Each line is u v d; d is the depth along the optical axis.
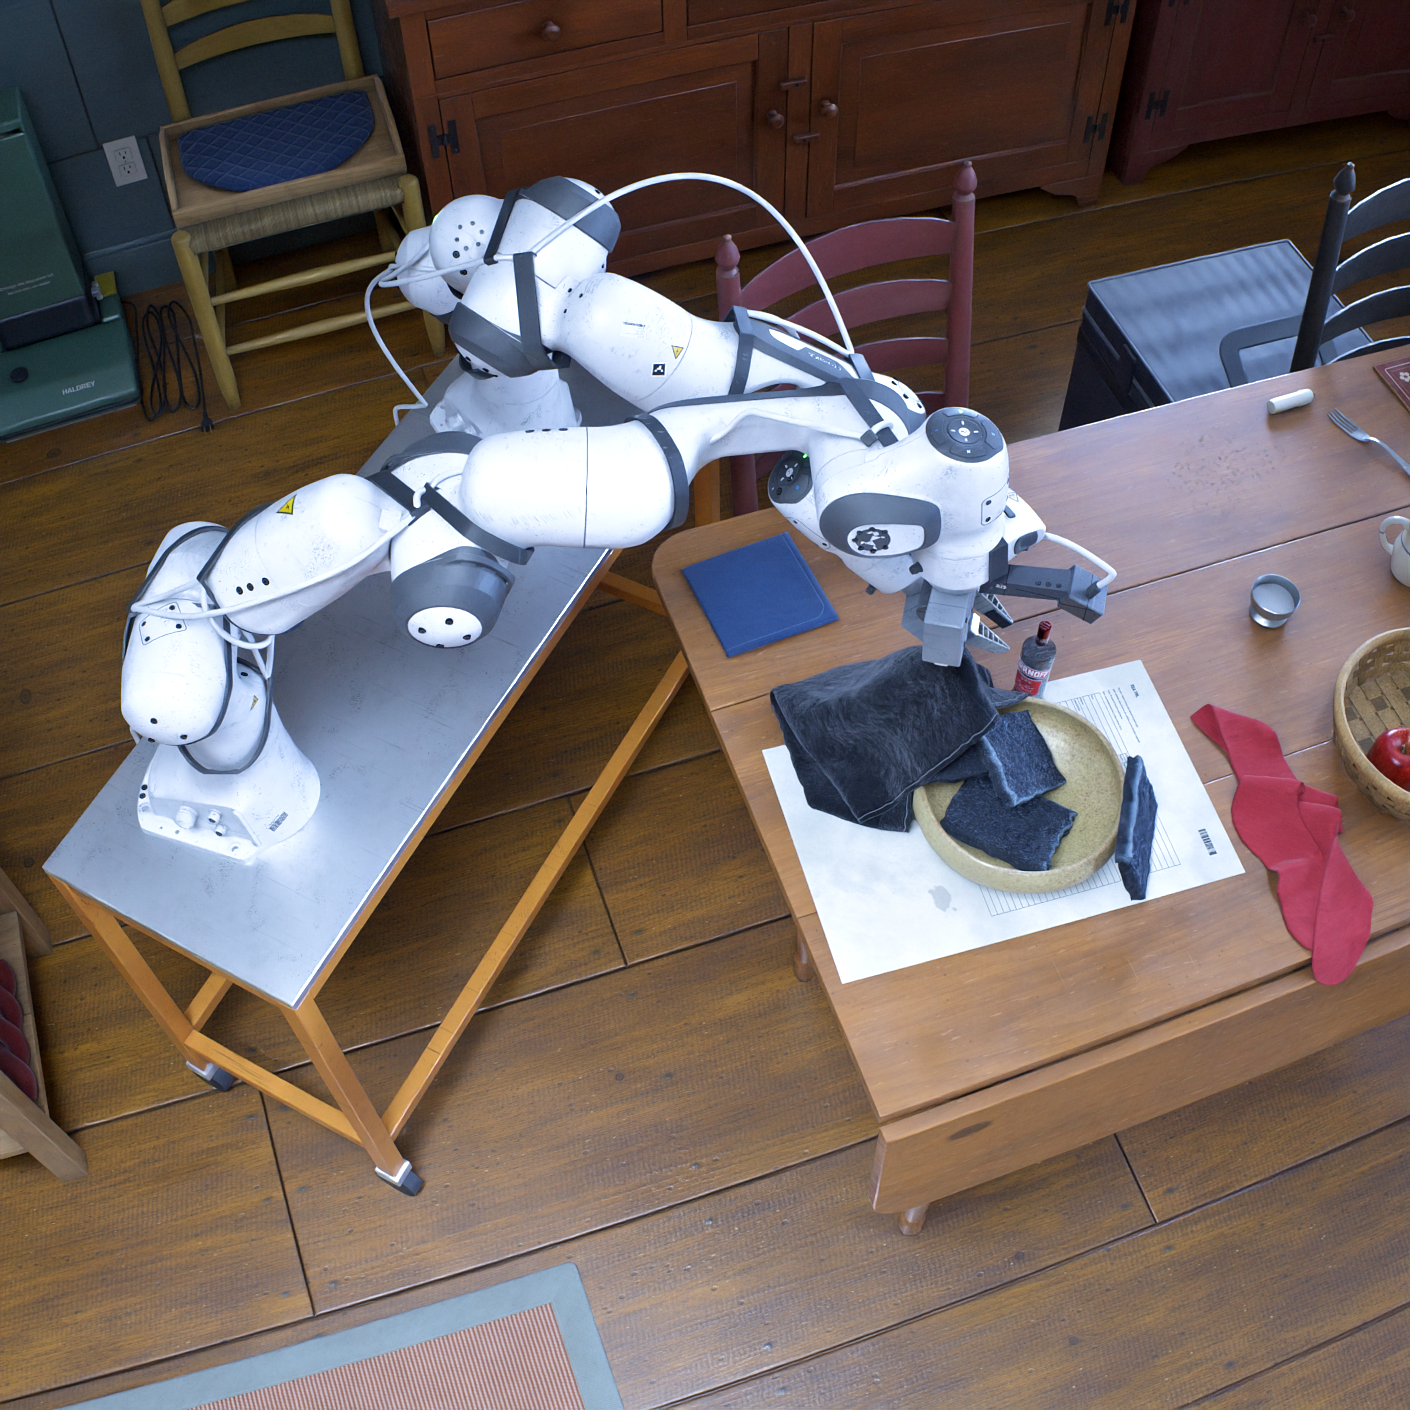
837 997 1.751
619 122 3.029
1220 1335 2.243
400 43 2.775
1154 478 2.165
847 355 1.748
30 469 3.206
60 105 3.061
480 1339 2.251
